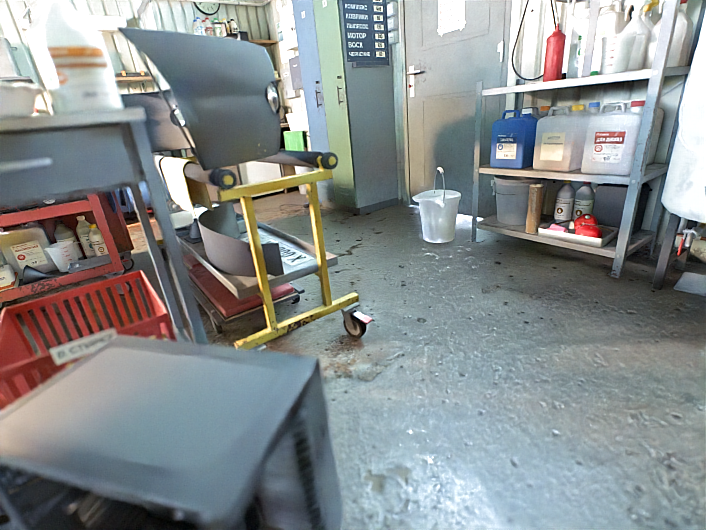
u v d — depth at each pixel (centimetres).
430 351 129.9
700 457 84.3
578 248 176.2
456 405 105.7
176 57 86.6
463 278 180.6
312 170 406.1
